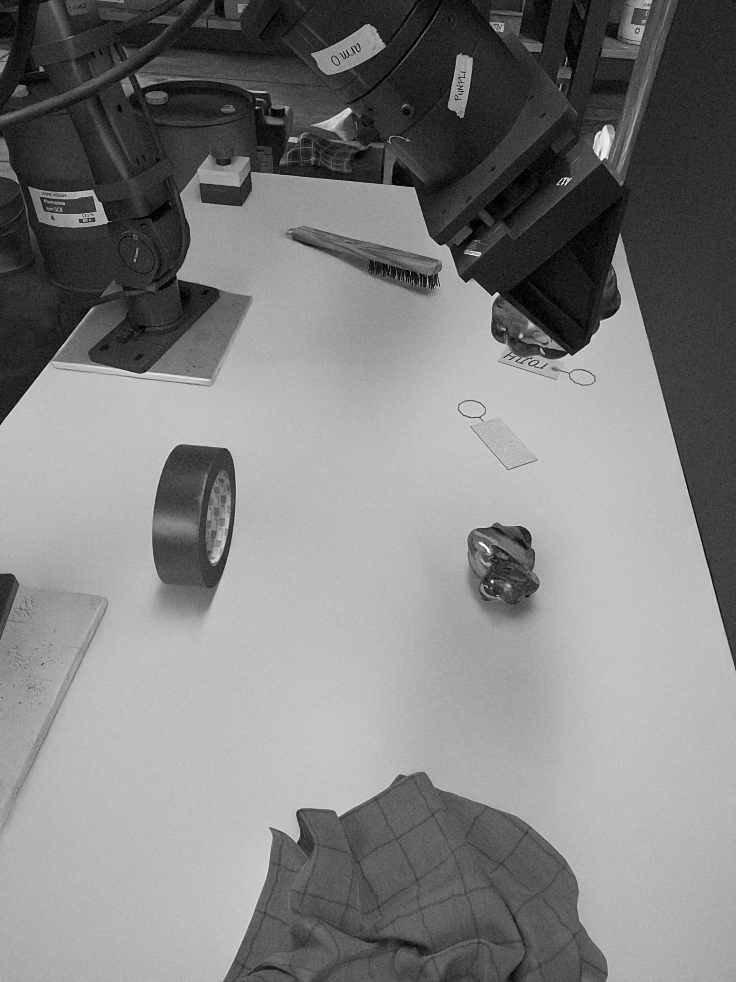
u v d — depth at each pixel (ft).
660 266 2.921
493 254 0.965
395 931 1.345
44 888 1.436
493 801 1.594
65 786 1.581
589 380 2.740
